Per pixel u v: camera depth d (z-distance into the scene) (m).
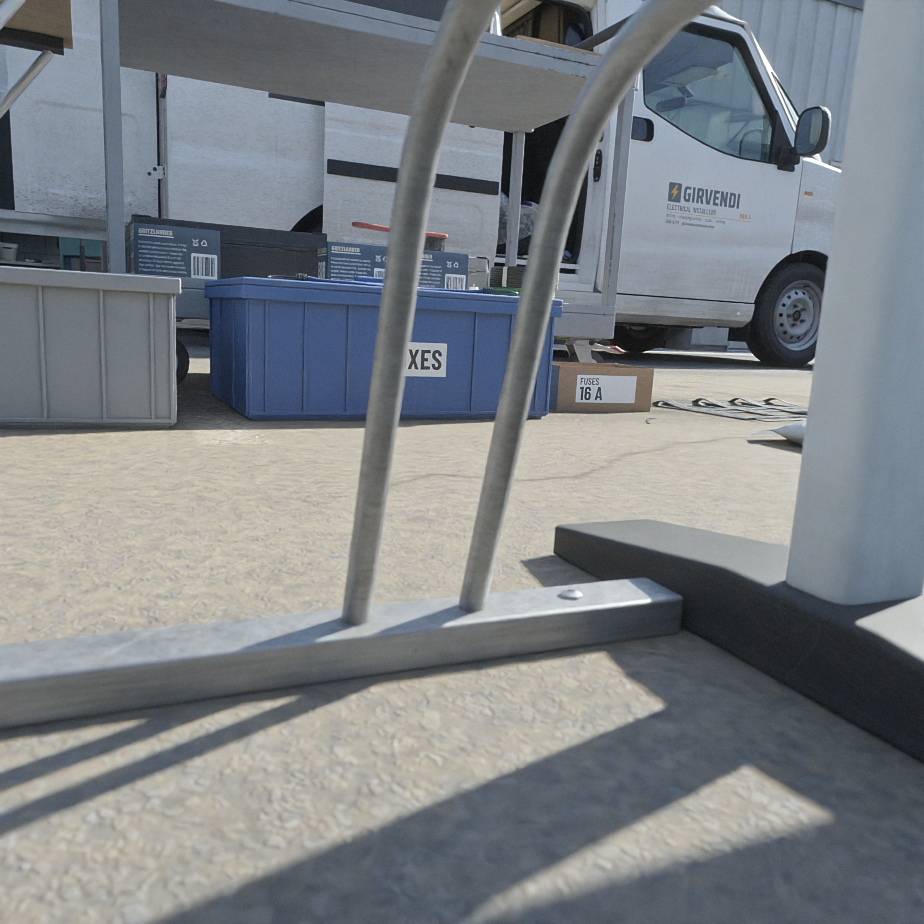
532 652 0.446
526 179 4.635
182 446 1.041
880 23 0.379
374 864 0.271
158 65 1.987
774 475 1.065
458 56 0.281
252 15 1.610
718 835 0.297
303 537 0.654
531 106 2.163
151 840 0.278
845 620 0.391
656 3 0.276
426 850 0.279
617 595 0.480
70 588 0.512
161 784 0.310
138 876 0.260
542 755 0.344
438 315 1.410
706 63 4.446
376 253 1.812
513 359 0.380
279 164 3.345
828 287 0.410
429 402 1.433
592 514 0.789
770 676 0.437
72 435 1.079
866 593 0.412
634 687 0.414
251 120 3.266
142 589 0.517
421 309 1.393
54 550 0.587
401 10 1.739
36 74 1.897
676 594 0.488
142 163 3.309
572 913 0.254
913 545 0.420
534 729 0.366
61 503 0.721
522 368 0.379
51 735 0.340
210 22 1.664
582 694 0.403
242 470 0.909
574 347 2.057
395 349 0.348
